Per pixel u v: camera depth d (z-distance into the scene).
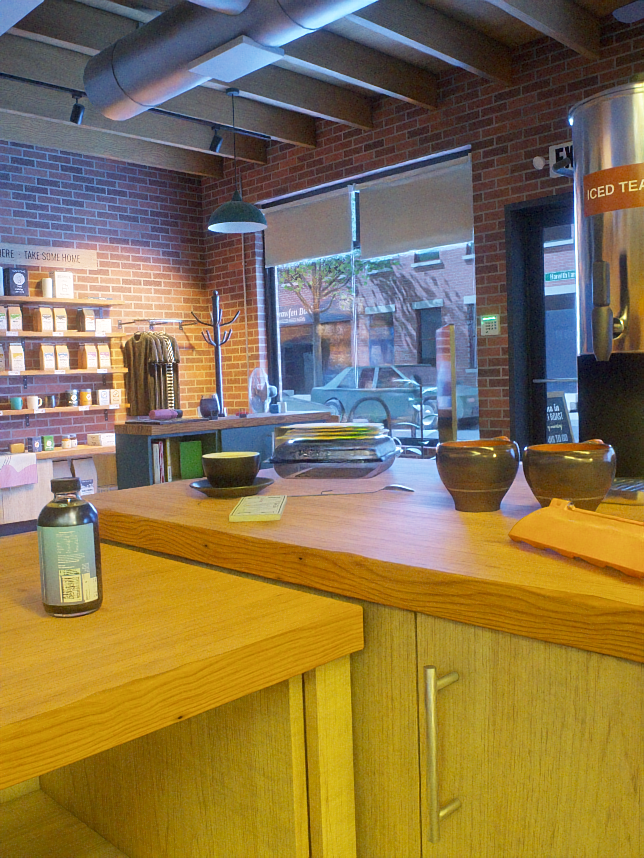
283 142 6.656
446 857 0.769
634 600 0.610
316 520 1.007
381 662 0.812
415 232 5.837
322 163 6.356
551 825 0.682
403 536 0.888
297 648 0.733
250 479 1.235
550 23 4.245
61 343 6.324
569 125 4.852
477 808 0.738
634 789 0.626
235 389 7.341
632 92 1.067
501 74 5.006
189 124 6.234
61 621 0.777
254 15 3.221
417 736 0.785
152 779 0.980
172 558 1.068
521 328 5.315
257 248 7.023
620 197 1.090
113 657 0.670
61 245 6.495
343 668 0.808
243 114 5.845
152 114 5.990
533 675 0.686
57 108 5.441
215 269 7.424
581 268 1.164
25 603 0.846
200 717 0.895
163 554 1.082
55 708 0.566
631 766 0.627
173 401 6.760
